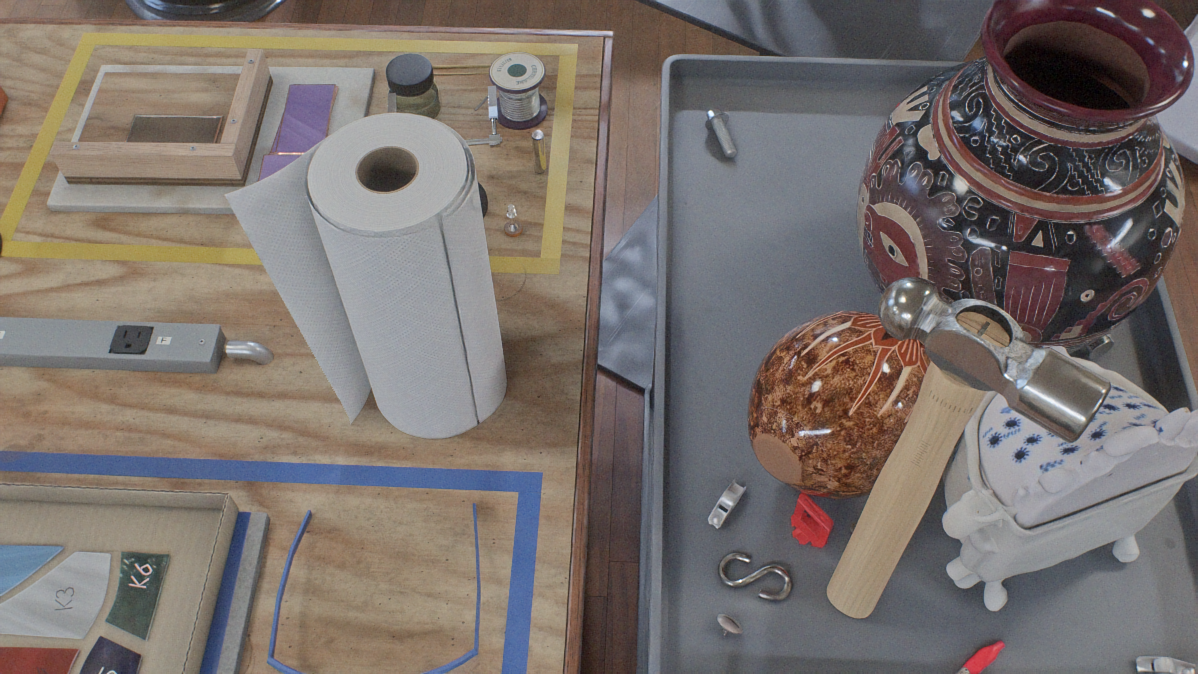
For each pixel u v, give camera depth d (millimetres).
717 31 1284
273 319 1042
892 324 568
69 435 975
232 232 1100
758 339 989
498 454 961
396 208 751
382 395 937
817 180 1092
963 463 803
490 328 896
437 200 754
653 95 2298
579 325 1035
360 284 794
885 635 840
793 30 1276
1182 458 751
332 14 2445
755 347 984
